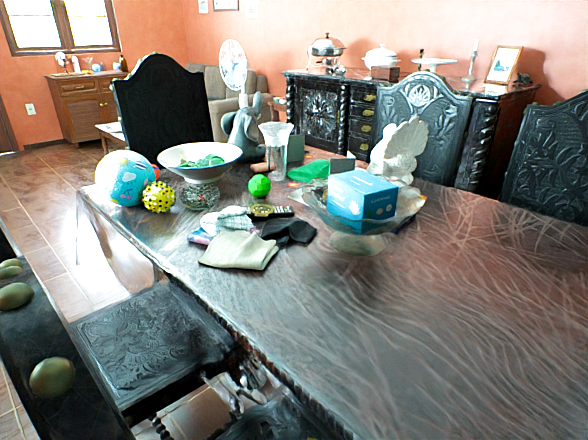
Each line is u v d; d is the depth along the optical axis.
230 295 0.839
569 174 1.269
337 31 3.452
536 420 0.571
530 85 2.320
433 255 0.979
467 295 0.834
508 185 1.413
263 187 1.279
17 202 3.174
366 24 3.217
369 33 3.223
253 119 1.600
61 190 3.400
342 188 0.946
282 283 0.876
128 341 1.124
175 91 1.722
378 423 0.568
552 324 0.752
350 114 2.849
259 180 1.278
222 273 0.913
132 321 1.198
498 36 2.534
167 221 1.157
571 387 0.622
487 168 2.291
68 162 4.097
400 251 0.997
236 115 1.595
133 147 1.646
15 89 4.246
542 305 0.803
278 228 1.093
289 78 3.152
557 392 0.614
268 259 0.947
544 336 0.724
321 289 0.856
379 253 0.989
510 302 0.812
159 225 1.134
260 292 0.847
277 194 1.336
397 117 1.675
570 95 2.351
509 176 1.403
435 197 1.305
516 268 0.925
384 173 1.339
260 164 1.538
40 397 0.232
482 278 0.889
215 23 4.730
